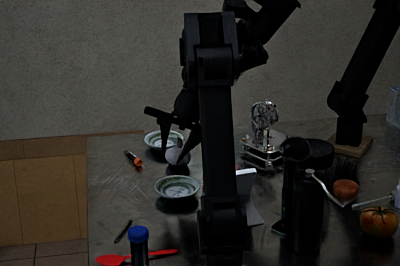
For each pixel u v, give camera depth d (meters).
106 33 2.602
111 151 1.617
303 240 1.210
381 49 1.507
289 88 2.829
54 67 2.626
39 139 2.735
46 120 2.713
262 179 1.480
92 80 2.673
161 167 1.538
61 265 2.691
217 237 1.107
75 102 2.701
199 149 1.621
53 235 2.838
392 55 2.842
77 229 2.848
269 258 1.211
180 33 2.650
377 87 2.896
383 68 2.861
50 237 2.838
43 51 2.592
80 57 2.625
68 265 2.691
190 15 1.119
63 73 2.642
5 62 2.586
